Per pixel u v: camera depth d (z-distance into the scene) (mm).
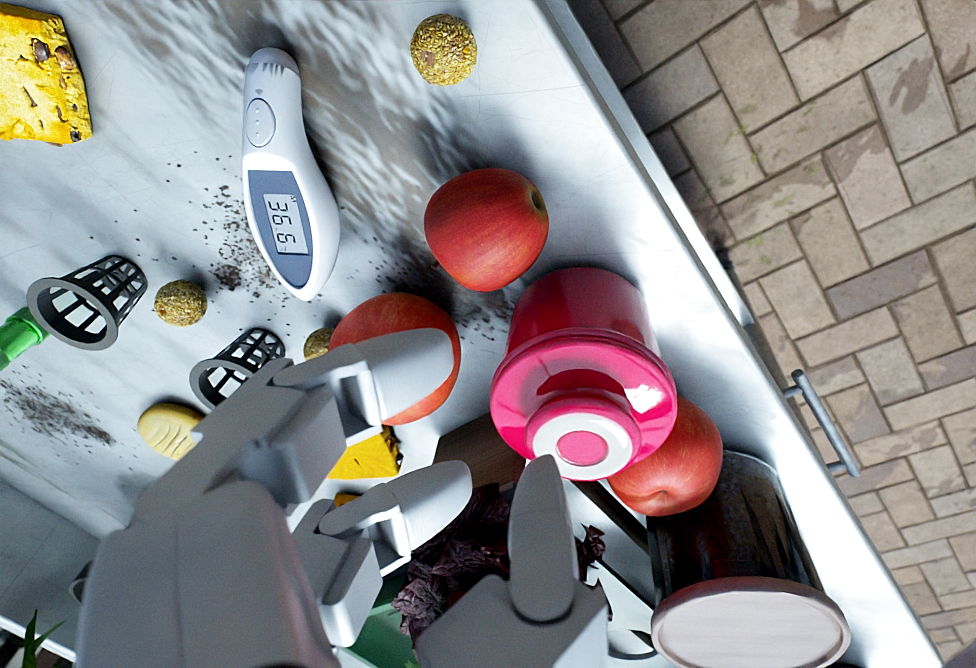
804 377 529
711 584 332
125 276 394
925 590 1895
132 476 538
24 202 369
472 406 430
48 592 560
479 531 338
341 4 277
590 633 113
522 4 269
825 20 985
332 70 296
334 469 460
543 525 136
